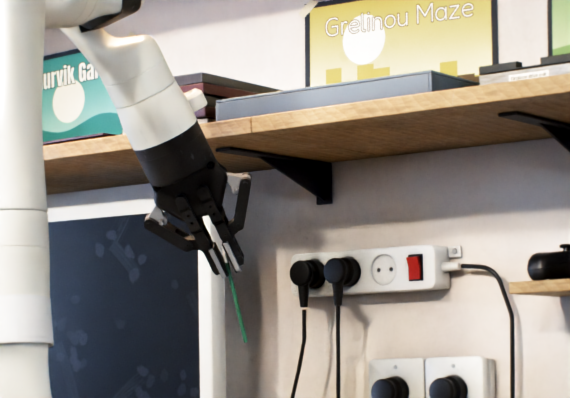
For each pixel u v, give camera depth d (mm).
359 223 2175
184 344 2132
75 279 2245
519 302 2021
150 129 1730
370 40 2182
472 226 2069
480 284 2056
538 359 2000
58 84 2530
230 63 2330
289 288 2237
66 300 2252
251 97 1947
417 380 2057
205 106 2015
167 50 2403
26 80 1384
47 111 2540
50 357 2260
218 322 2120
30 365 1355
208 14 2361
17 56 1376
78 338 2234
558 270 1883
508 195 2041
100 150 2073
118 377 2189
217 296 2122
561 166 1999
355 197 2182
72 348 2239
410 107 1796
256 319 2267
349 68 2199
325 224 2208
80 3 1589
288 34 2272
